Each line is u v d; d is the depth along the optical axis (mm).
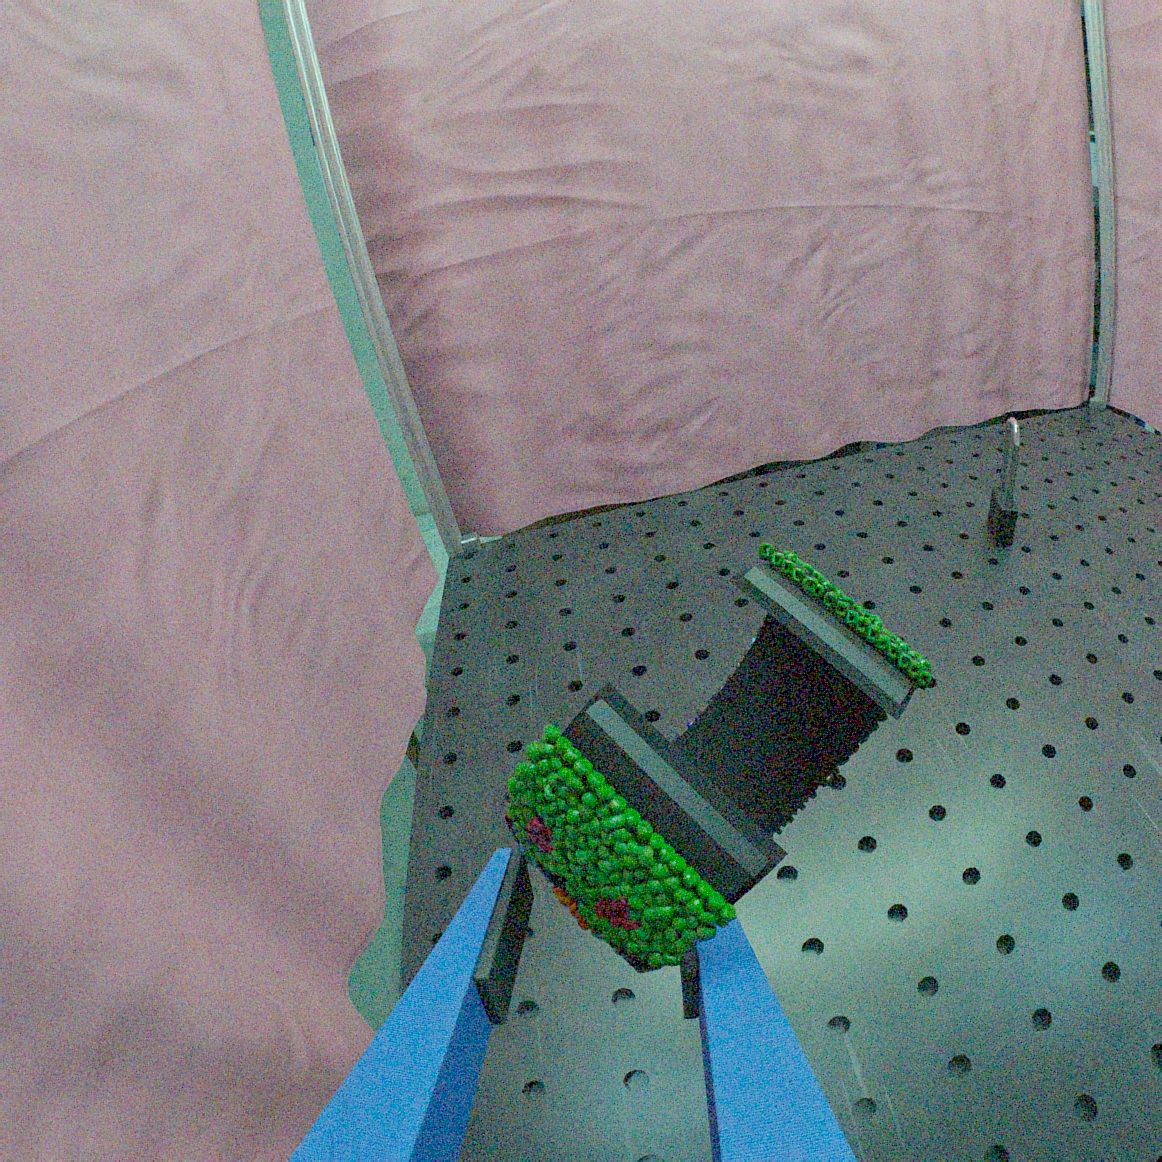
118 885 121
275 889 224
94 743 149
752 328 604
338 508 394
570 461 667
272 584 303
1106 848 187
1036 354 628
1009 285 570
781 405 655
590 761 65
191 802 188
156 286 209
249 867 212
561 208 512
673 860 55
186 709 194
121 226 178
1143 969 124
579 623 513
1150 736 224
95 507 161
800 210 517
